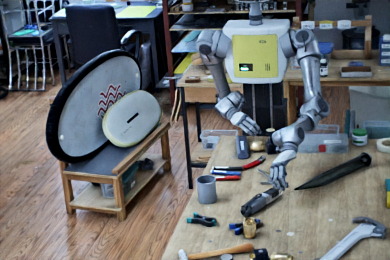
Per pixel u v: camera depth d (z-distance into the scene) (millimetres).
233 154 3361
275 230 2704
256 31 3442
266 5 5791
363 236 2604
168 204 4784
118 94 5009
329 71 4567
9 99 6984
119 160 4658
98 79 4747
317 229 2690
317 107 3195
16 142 5964
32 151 5766
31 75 7657
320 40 7117
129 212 4719
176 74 6581
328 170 3019
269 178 2850
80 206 4656
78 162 4674
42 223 4664
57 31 6835
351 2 6912
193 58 4928
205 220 2772
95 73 4709
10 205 4929
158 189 4996
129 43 6582
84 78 4582
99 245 4363
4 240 4497
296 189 2950
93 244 4379
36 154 5705
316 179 3014
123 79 5073
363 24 4640
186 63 6329
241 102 3452
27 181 5260
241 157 3306
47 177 5299
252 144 3357
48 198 4986
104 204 4638
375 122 4891
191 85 4658
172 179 5125
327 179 3042
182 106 4745
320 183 3017
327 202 2875
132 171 4747
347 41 6611
